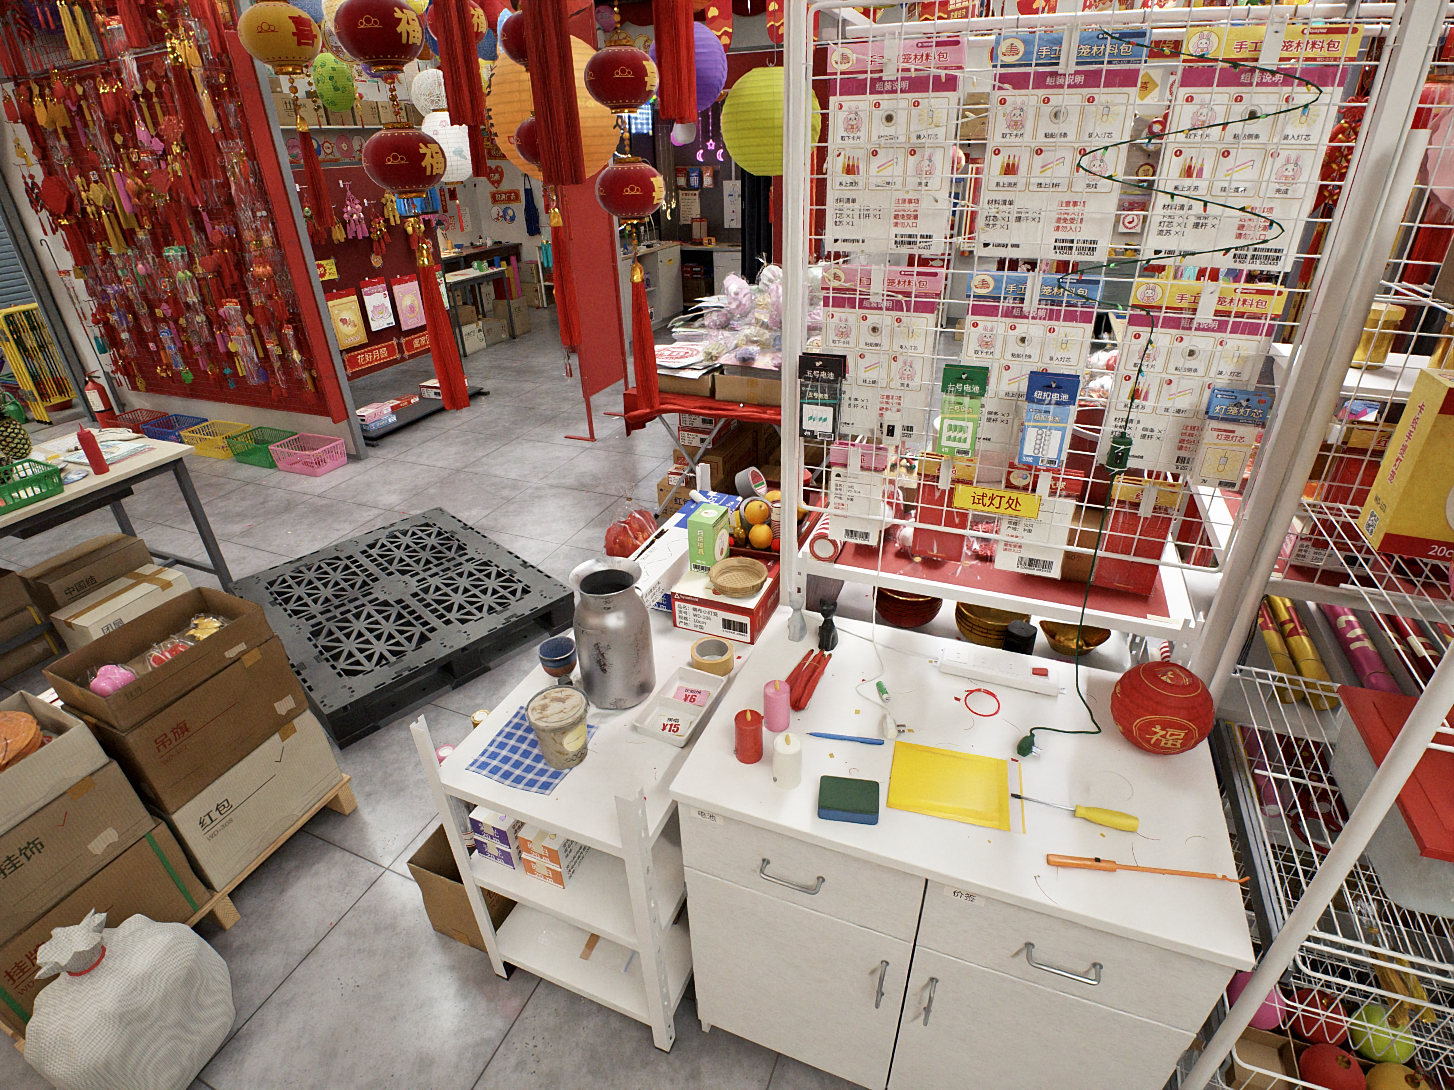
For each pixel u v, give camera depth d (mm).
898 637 1527
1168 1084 1205
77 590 2959
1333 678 1431
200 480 4538
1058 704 1331
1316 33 913
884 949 1185
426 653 2614
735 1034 1600
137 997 1372
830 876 1148
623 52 1411
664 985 1458
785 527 1550
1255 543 1206
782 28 3515
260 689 1841
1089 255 1141
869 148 1193
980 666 1386
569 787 1366
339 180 4587
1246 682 1496
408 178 1337
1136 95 1002
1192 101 1001
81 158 4288
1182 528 2744
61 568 2963
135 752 1561
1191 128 988
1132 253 6355
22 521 2434
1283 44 933
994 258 7373
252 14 1048
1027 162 1116
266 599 2960
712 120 7794
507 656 2833
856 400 1409
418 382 6370
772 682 1287
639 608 1497
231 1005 1587
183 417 5331
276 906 1896
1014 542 1411
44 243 5040
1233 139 1002
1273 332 2470
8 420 2789
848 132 1195
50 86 4279
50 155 4572
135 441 3000
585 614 1468
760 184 5940
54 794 1422
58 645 2915
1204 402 1174
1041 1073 1185
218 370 4719
